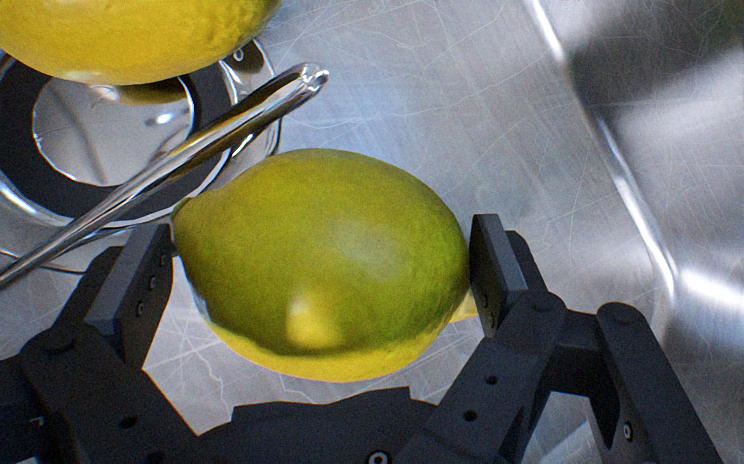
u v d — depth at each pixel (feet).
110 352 0.372
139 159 0.597
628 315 0.465
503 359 0.390
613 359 0.429
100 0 0.437
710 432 0.675
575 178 0.782
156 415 0.320
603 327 0.456
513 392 0.367
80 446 0.302
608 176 0.800
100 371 0.359
